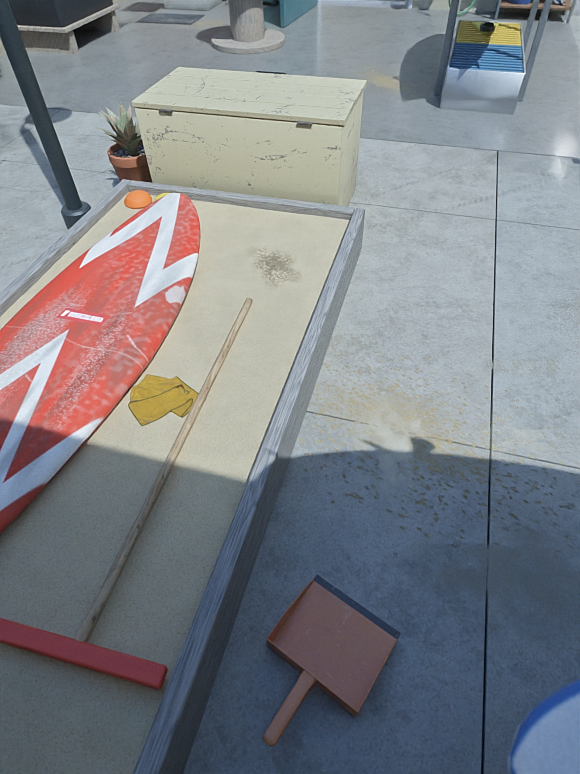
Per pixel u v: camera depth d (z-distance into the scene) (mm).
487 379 1683
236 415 1394
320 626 1169
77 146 3029
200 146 2115
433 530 1326
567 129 3034
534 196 2504
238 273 1844
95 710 930
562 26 4574
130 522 1183
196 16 5099
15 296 1753
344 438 1533
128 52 4314
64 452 1266
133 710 929
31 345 1495
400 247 2225
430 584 1231
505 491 1399
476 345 1795
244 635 1162
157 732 875
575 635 1147
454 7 3081
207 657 996
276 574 1256
